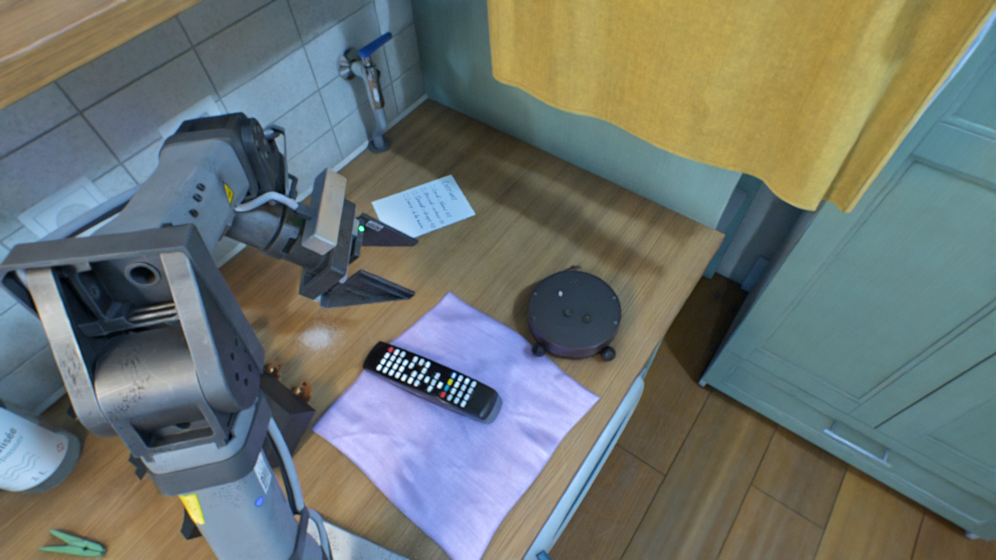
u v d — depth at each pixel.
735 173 0.779
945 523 1.450
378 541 0.626
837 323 1.168
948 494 1.340
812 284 1.132
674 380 1.697
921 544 1.423
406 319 0.792
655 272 0.829
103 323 0.333
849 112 0.459
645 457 1.566
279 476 0.670
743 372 1.490
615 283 0.819
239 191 0.459
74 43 0.336
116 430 0.325
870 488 1.504
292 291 0.824
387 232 0.645
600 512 1.485
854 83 0.440
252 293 0.824
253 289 0.828
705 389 1.678
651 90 0.562
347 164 0.977
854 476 1.523
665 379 1.700
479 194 0.928
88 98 0.597
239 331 0.355
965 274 0.925
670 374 1.709
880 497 1.490
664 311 0.790
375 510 0.645
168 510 0.650
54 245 0.300
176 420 0.333
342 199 0.561
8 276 0.302
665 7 0.491
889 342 1.121
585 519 1.476
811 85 0.469
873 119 0.478
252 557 0.406
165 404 0.321
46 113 0.572
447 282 0.827
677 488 1.516
